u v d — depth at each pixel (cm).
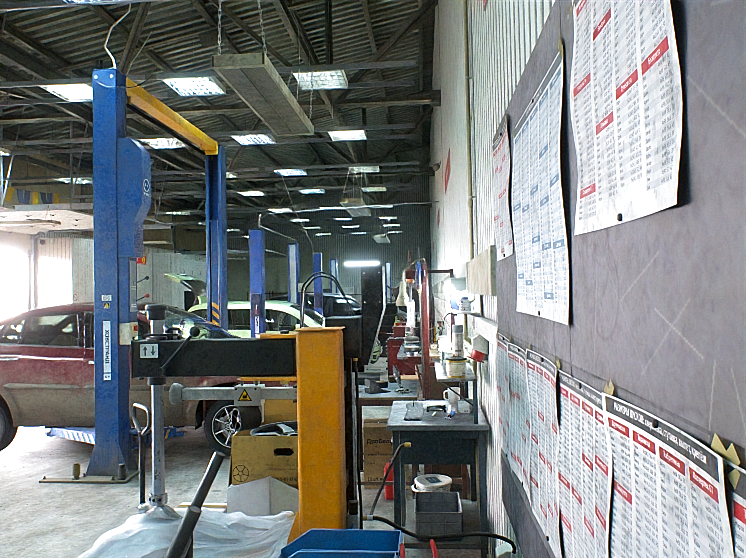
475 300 393.3
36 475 546.2
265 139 1027.2
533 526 158.2
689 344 62.2
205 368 219.1
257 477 272.5
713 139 56.1
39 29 974.1
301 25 1142.3
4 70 817.7
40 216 1202.9
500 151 204.5
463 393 436.2
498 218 210.8
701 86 58.2
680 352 64.4
